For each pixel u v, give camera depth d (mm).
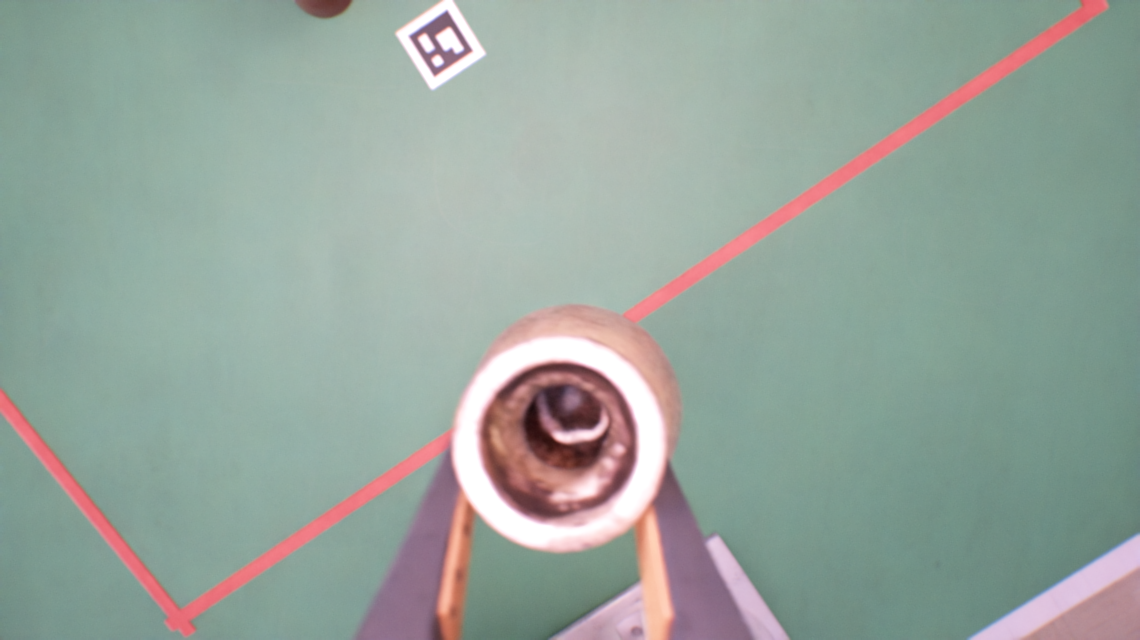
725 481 558
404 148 522
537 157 524
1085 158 529
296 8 508
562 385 228
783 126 523
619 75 517
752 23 514
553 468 141
